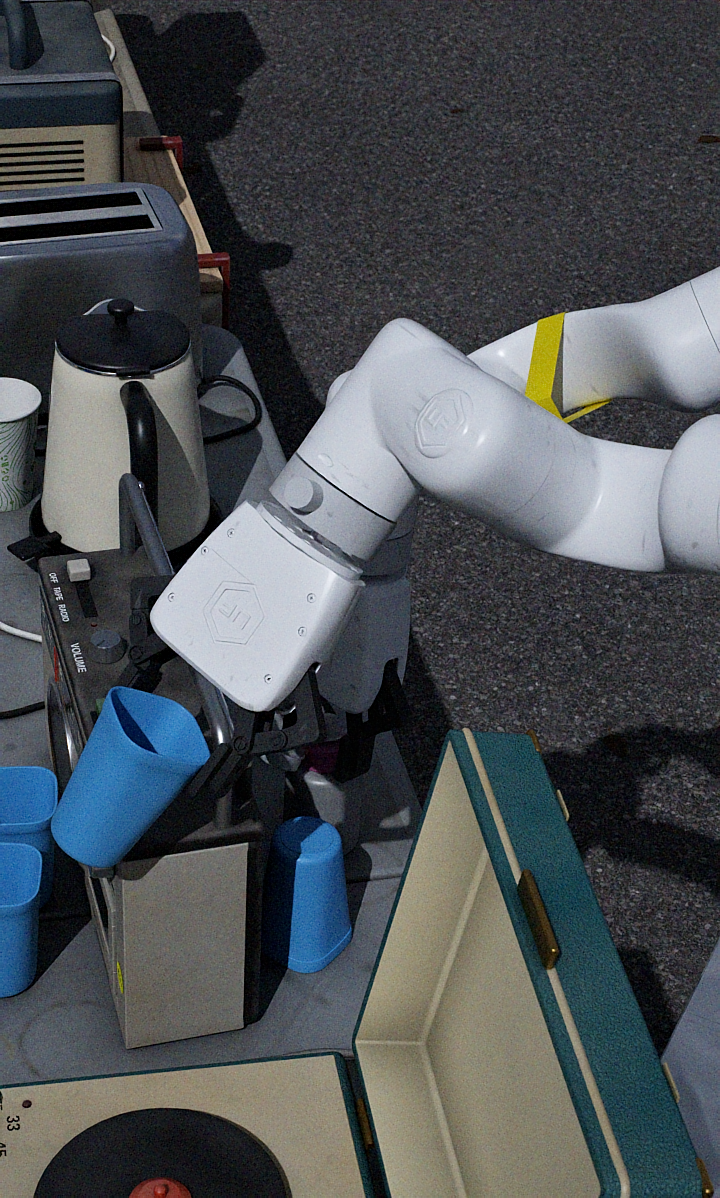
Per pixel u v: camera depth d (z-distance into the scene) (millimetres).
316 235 4195
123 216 2073
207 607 1230
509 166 4524
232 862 1346
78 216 2068
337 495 1197
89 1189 1197
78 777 1250
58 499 1855
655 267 4145
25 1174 1220
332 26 5189
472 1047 1228
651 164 4568
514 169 4512
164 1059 1419
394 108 4766
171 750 1278
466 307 3964
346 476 1196
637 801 2796
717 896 2650
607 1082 966
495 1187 1173
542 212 4335
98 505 1833
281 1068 1296
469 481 1126
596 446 1212
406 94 4839
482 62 5031
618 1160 926
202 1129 1238
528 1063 1139
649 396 1437
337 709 1744
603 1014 1004
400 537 1447
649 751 2885
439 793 1198
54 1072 1405
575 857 1100
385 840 1612
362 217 4275
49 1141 1241
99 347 1785
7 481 1946
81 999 1461
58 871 1567
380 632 1461
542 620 3131
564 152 4601
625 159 4584
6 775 1513
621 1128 944
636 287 4067
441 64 5008
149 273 2040
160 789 1234
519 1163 1140
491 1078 1193
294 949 1484
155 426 1740
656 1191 921
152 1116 1243
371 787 1664
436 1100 1279
